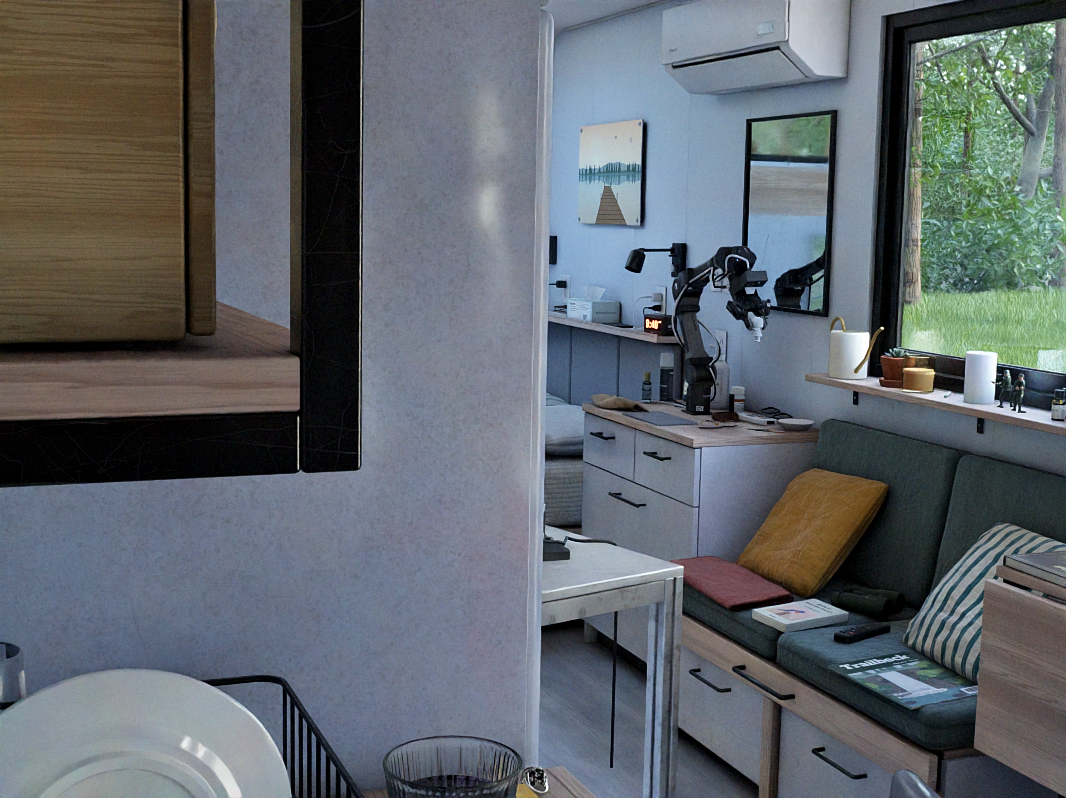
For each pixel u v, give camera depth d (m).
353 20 0.441
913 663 3.045
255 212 1.084
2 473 0.419
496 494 1.186
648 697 2.348
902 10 3.690
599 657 4.528
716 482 3.929
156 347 0.467
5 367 0.417
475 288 1.157
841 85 3.959
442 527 1.172
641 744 3.787
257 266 1.090
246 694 1.128
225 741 0.791
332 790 1.165
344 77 0.442
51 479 0.425
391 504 1.153
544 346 1.219
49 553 1.059
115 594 1.080
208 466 0.442
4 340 0.438
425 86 1.121
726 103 4.560
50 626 1.065
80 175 0.440
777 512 3.809
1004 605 2.667
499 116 1.146
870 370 3.897
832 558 3.550
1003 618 2.671
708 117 4.673
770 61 3.992
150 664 1.097
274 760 0.808
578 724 3.927
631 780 3.543
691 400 4.366
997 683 2.691
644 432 4.183
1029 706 2.610
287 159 1.088
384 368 1.137
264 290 1.094
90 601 1.074
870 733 2.932
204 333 0.461
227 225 1.077
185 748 0.777
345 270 0.450
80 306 0.444
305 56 0.437
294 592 1.133
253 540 1.115
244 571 1.115
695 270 4.342
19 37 0.428
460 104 1.133
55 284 0.441
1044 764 2.576
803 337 4.177
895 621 3.390
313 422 0.452
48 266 0.439
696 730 3.693
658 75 5.000
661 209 5.008
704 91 4.478
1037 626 2.585
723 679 3.551
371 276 1.124
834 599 3.473
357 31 0.442
